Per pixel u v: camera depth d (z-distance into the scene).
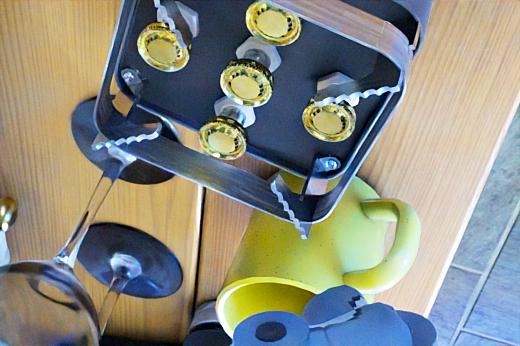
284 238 0.486
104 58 0.513
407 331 0.201
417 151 0.500
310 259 0.476
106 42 0.504
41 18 0.504
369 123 0.414
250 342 0.195
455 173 0.504
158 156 0.428
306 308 0.229
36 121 0.566
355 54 0.393
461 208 0.522
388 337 0.197
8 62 0.536
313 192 0.430
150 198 0.590
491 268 1.941
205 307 0.649
